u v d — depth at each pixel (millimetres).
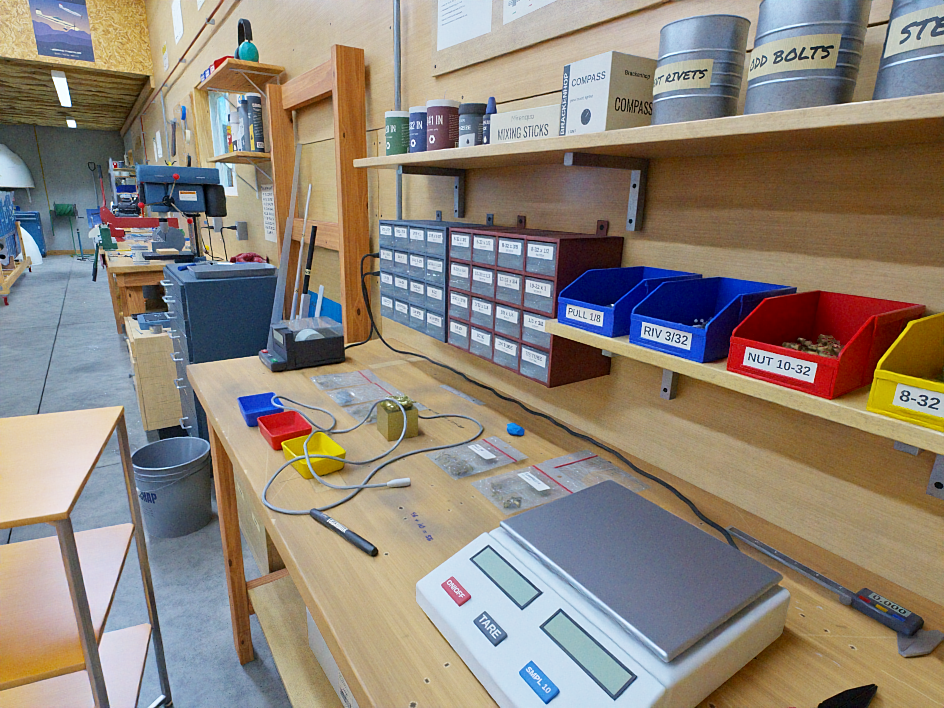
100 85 6434
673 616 482
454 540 705
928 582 622
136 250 3229
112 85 6421
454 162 1048
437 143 1117
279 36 2229
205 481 2189
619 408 974
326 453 925
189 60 3963
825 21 512
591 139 688
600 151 747
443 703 477
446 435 1017
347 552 676
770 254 718
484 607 534
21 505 826
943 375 518
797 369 522
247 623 1546
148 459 2226
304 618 1422
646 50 829
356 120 1605
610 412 994
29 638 944
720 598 505
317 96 1834
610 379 983
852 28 514
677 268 837
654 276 856
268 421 1010
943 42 436
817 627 574
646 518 631
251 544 2036
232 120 2491
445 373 1377
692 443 858
